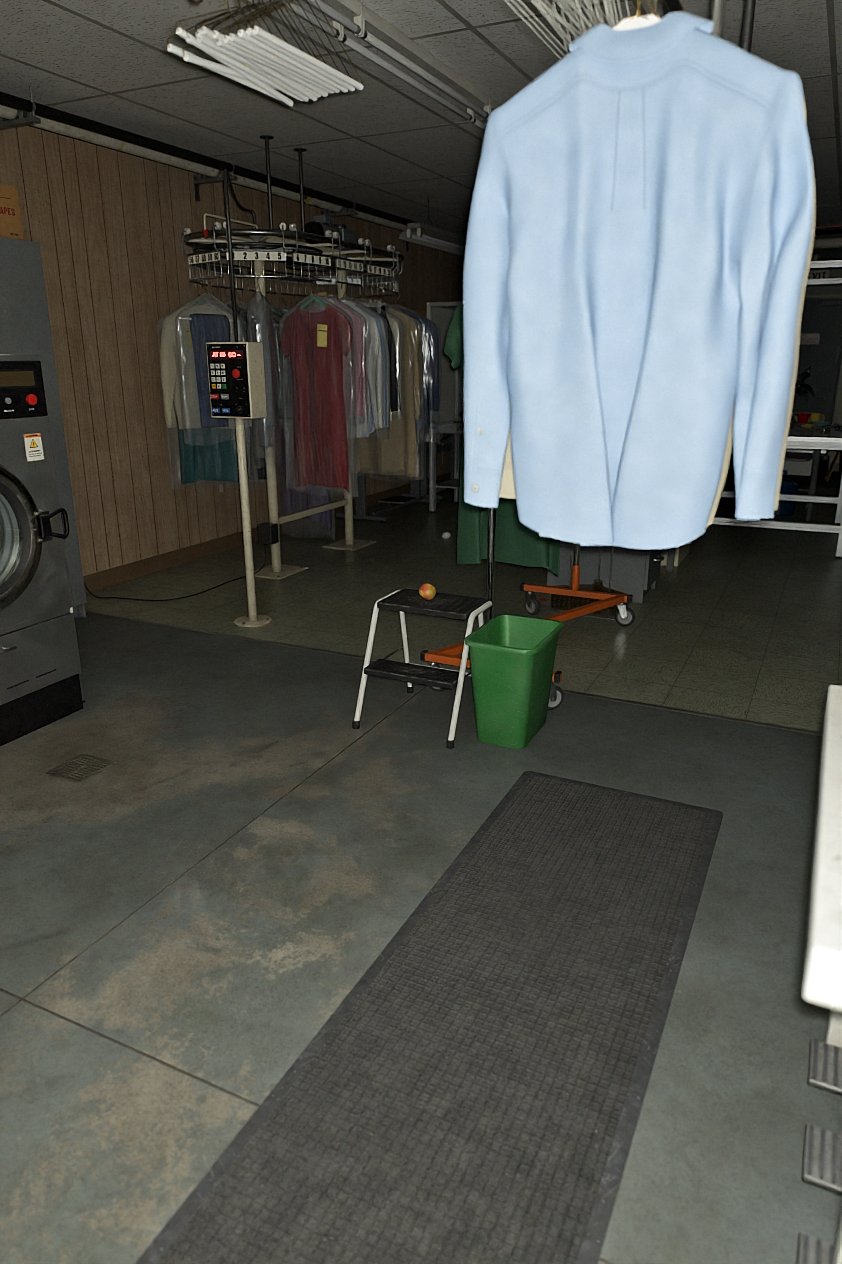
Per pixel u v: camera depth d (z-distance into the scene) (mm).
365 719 3138
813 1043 1460
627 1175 1382
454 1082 1554
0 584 2803
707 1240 1280
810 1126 1299
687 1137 1449
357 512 6985
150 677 3562
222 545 5910
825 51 3428
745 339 1255
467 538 3305
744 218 1219
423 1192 1349
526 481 1453
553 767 2764
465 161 5310
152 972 1845
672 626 4214
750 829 2396
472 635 2877
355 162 5323
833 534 6395
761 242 1208
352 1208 1324
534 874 2180
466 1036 1659
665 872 2186
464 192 6294
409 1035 1662
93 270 4618
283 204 6028
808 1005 1744
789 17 3085
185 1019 1713
